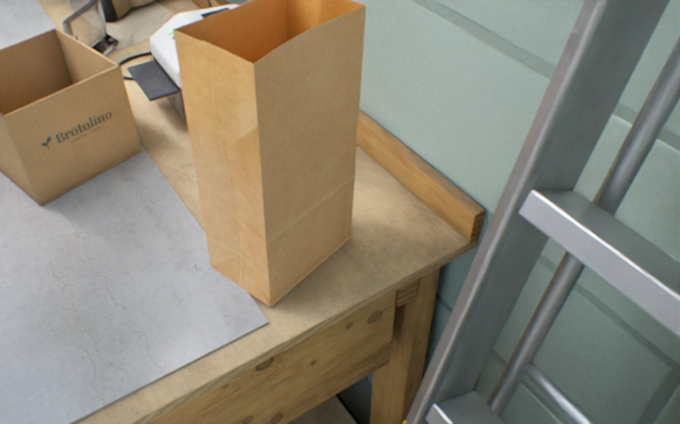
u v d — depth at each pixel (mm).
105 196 887
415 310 916
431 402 655
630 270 430
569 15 584
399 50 829
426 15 757
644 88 547
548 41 616
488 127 738
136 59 1179
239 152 613
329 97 649
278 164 628
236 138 603
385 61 866
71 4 1355
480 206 810
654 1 422
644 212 596
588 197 648
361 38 642
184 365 683
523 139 697
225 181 667
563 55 437
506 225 515
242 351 699
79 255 803
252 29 651
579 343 747
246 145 599
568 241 463
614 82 458
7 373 674
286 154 632
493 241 531
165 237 826
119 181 911
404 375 1036
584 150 497
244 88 556
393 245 819
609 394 736
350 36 628
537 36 625
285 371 805
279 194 652
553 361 802
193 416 746
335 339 830
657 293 417
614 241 451
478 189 798
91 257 800
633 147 493
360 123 943
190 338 708
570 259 569
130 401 653
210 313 734
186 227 840
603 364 725
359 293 760
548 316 611
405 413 1118
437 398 652
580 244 456
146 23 1286
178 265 790
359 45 645
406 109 866
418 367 1034
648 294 421
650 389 678
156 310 737
